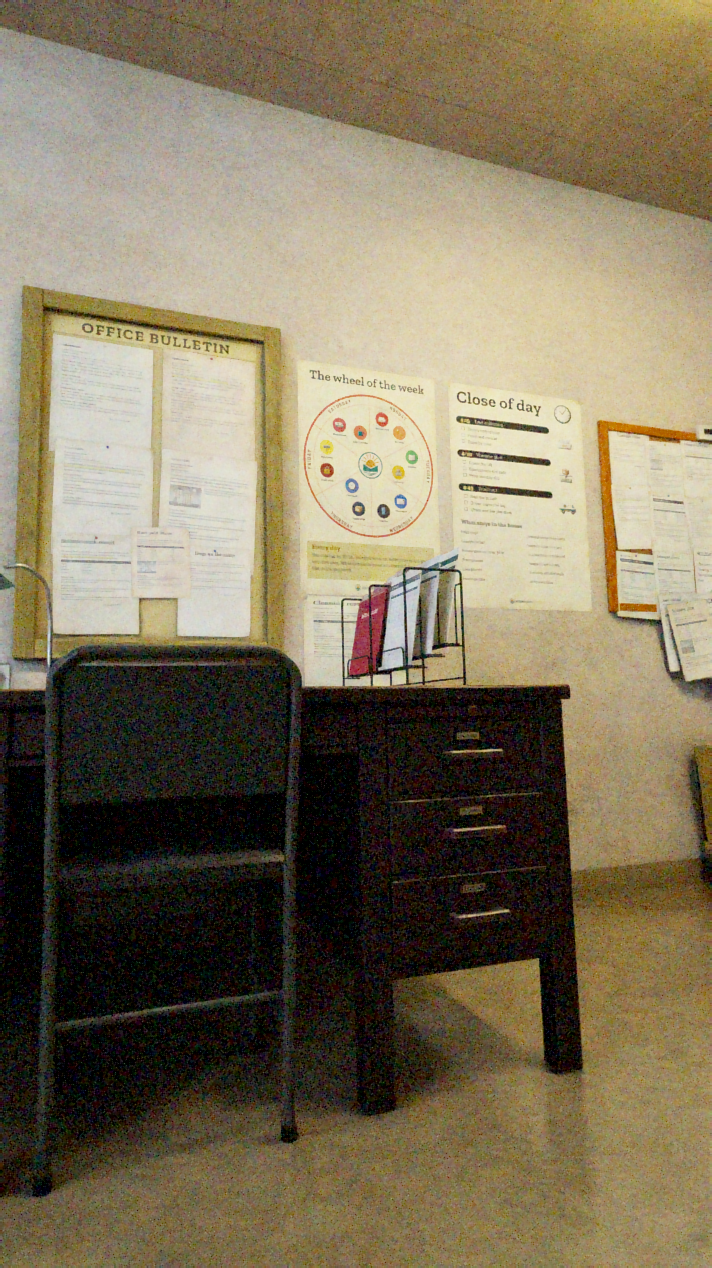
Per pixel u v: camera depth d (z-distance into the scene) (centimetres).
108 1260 99.1
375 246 284.6
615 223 328.2
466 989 190.8
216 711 121.3
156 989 196.0
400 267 287.4
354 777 141.6
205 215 262.1
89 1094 142.4
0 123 241.5
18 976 209.3
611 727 296.4
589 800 288.8
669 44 256.7
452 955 140.8
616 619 303.5
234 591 247.6
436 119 285.2
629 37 253.6
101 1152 123.4
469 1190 111.3
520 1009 177.4
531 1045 158.4
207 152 265.1
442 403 286.8
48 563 229.2
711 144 301.8
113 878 121.1
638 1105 134.1
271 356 260.2
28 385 231.0
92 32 247.3
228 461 252.4
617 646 302.1
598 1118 130.0
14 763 119.0
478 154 303.2
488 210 305.1
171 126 261.6
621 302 324.2
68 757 114.8
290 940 126.7
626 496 310.3
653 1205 107.5
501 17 244.9
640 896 281.8
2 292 235.4
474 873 144.6
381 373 278.8
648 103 280.8
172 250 256.4
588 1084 141.7
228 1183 114.3
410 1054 155.3
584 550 301.7
